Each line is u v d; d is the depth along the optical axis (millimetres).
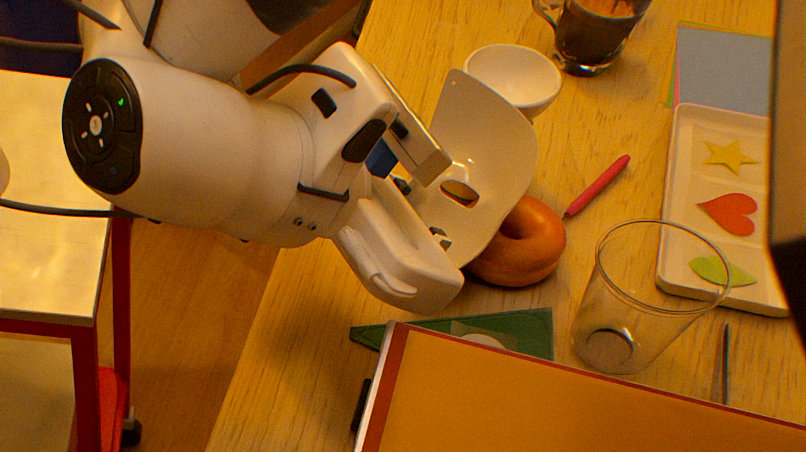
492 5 1116
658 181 974
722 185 971
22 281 1045
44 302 1031
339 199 657
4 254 1064
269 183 624
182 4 582
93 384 1117
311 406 795
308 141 638
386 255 675
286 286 866
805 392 839
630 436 646
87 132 580
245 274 2112
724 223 939
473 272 876
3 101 1199
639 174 978
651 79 1060
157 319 2023
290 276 873
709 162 986
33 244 1075
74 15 2035
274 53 2537
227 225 644
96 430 1191
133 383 1927
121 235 1404
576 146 995
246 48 604
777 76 350
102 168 577
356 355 828
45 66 2113
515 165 829
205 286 2084
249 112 604
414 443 630
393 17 1093
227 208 613
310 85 652
